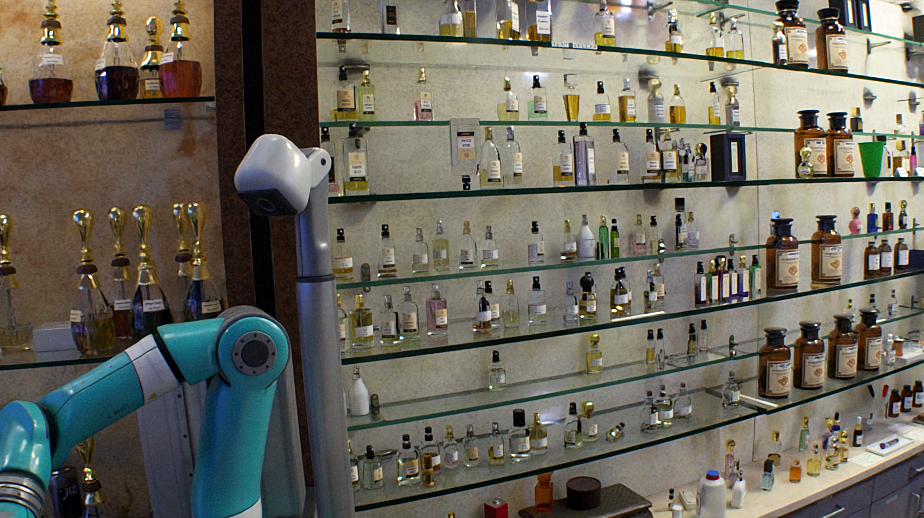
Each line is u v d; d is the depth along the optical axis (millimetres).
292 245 1127
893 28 2115
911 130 2174
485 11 1518
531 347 1612
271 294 1166
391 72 1443
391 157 1455
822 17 1687
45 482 580
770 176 1888
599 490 1574
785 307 1944
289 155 749
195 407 872
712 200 1804
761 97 1860
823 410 2055
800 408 2007
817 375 1710
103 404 634
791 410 1990
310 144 1129
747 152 1847
